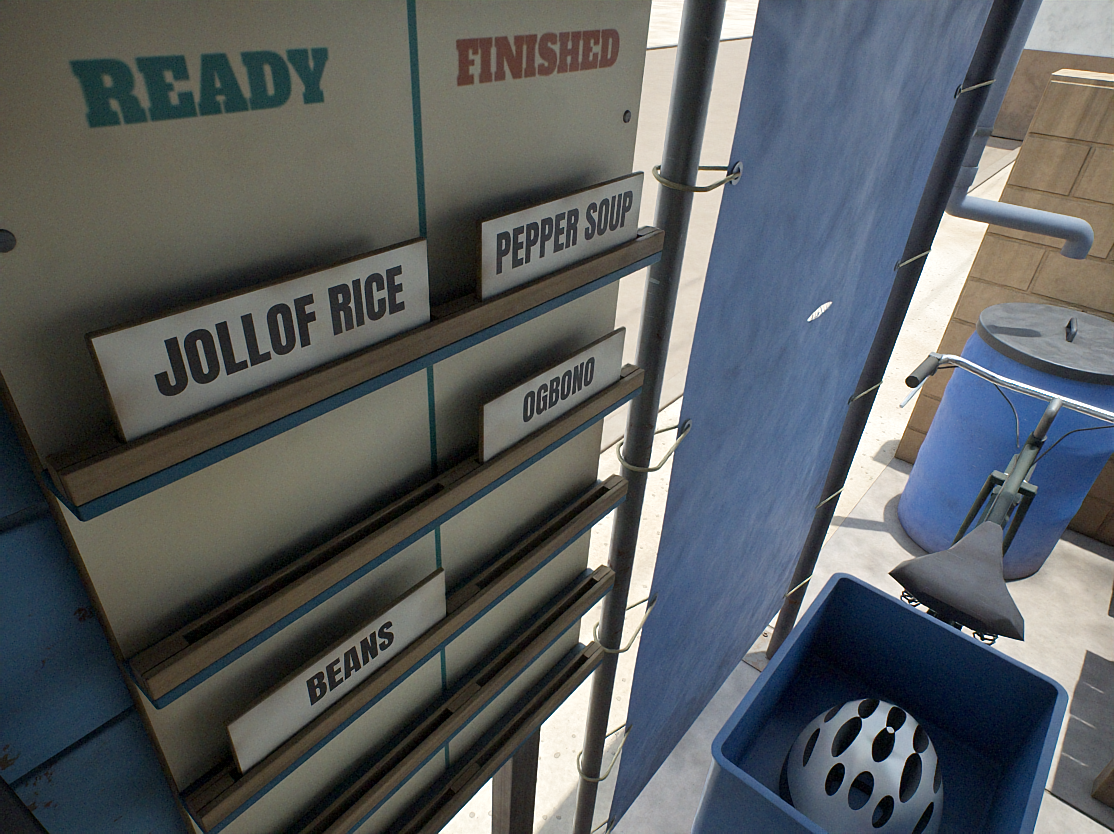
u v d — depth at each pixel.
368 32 0.344
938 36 1.009
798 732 1.120
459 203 0.432
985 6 1.125
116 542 0.349
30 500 0.325
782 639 2.062
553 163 0.484
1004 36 1.215
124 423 0.299
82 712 0.389
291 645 0.474
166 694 0.364
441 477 0.492
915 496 2.574
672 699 1.375
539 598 0.736
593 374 0.581
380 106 0.365
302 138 0.339
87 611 0.367
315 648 0.494
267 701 0.435
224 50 0.299
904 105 1.012
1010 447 2.221
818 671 1.217
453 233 0.438
